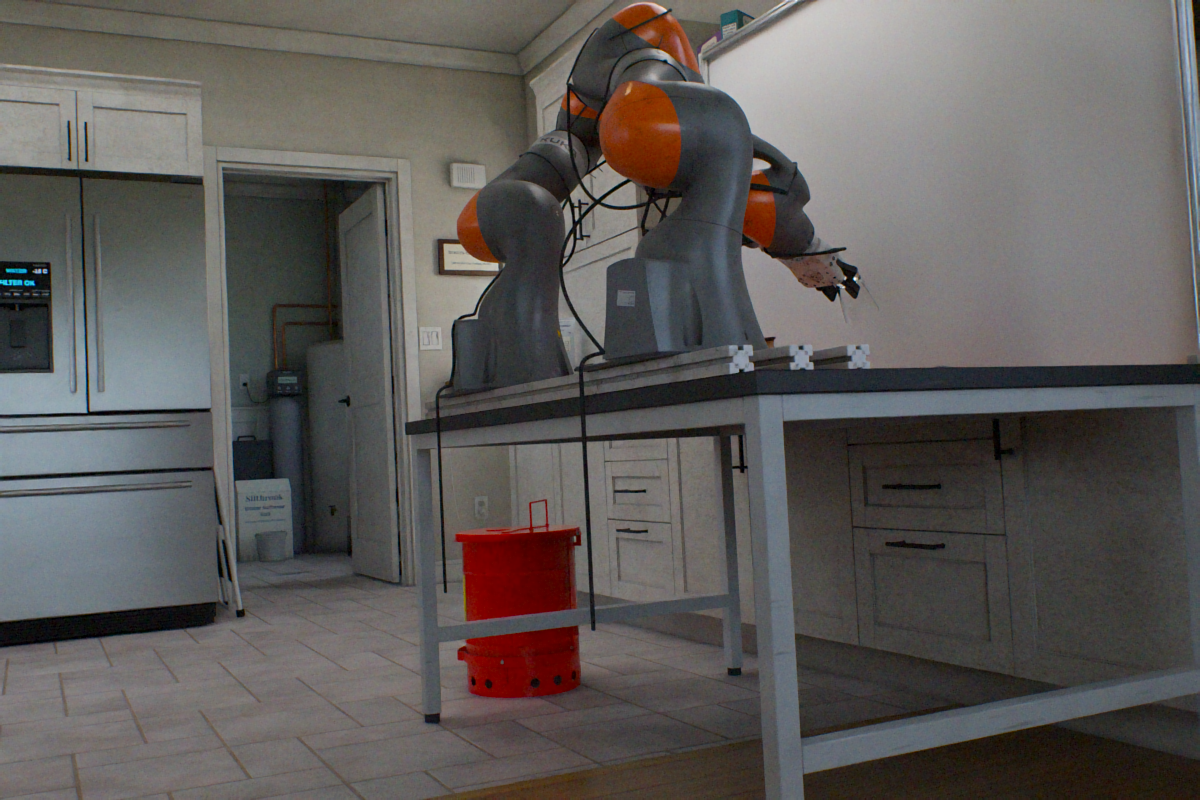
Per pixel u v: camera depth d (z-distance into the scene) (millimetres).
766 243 2318
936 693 2722
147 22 5347
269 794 2190
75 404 4436
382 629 4301
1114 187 2062
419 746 2502
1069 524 2278
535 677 2964
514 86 6168
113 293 4519
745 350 1579
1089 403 1774
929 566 2636
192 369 4627
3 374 4337
